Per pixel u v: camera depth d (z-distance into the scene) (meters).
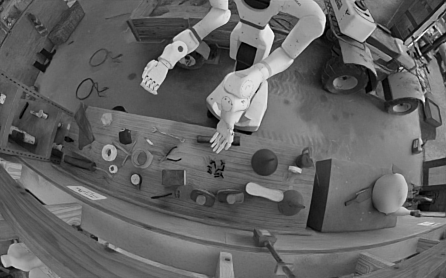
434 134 1.964
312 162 0.794
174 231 0.578
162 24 1.552
